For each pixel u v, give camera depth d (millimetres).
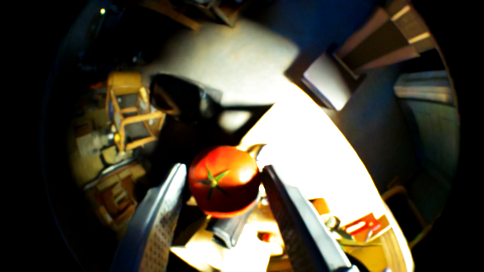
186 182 96
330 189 349
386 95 723
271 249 484
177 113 1138
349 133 994
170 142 1802
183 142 1694
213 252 360
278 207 68
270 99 1166
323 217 290
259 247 492
